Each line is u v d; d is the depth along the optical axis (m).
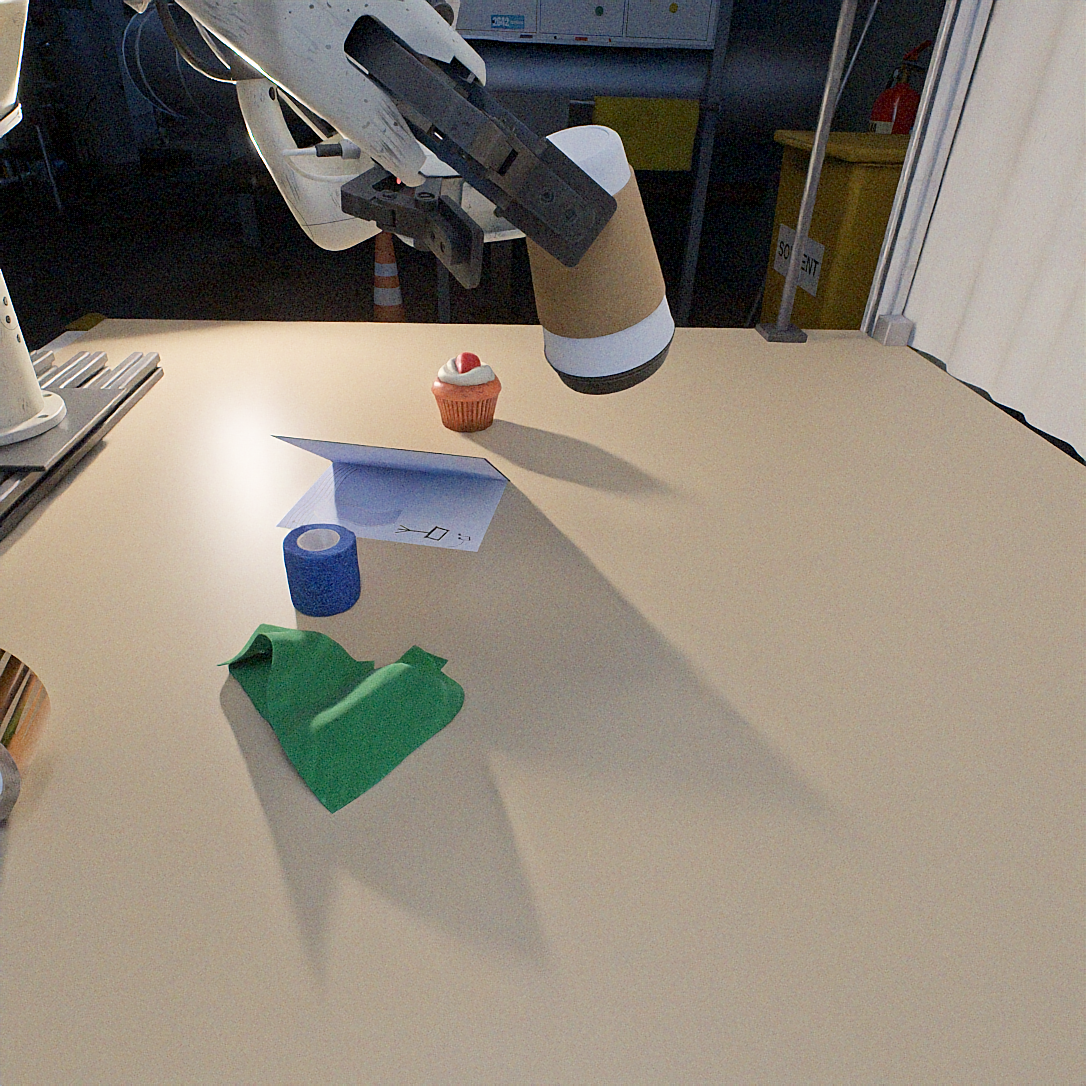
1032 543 0.664
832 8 3.019
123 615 0.536
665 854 0.390
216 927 0.349
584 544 0.637
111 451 0.750
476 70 0.251
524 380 0.956
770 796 0.423
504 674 0.499
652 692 0.490
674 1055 0.311
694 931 0.355
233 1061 0.303
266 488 0.698
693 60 3.013
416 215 0.397
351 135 0.252
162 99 3.087
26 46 5.747
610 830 0.401
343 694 0.455
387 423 0.830
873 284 1.151
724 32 2.829
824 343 1.129
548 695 0.484
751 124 3.184
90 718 0.454
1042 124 0.864
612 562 0.615
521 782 0.425
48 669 0.488
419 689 0.444
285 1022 0.316
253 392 0.891
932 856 0.394
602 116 2.830
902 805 0.421
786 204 2.031
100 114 6.681
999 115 0.949
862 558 0.633
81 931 0.345
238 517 0.653
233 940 0.344
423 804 0.410
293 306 3.669
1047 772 0.445
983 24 0.951
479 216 0.448
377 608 0.553
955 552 0.647
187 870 0.373
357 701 0.434
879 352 1.102
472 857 0.384
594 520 0.670
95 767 0.423
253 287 3.933
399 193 0.438
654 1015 0.323
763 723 0.470
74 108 6.693
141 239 4.783
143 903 0.358
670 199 3.687
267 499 0.681
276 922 0.352
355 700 0.435
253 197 4.548
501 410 0.872
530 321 3.598
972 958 0.349
